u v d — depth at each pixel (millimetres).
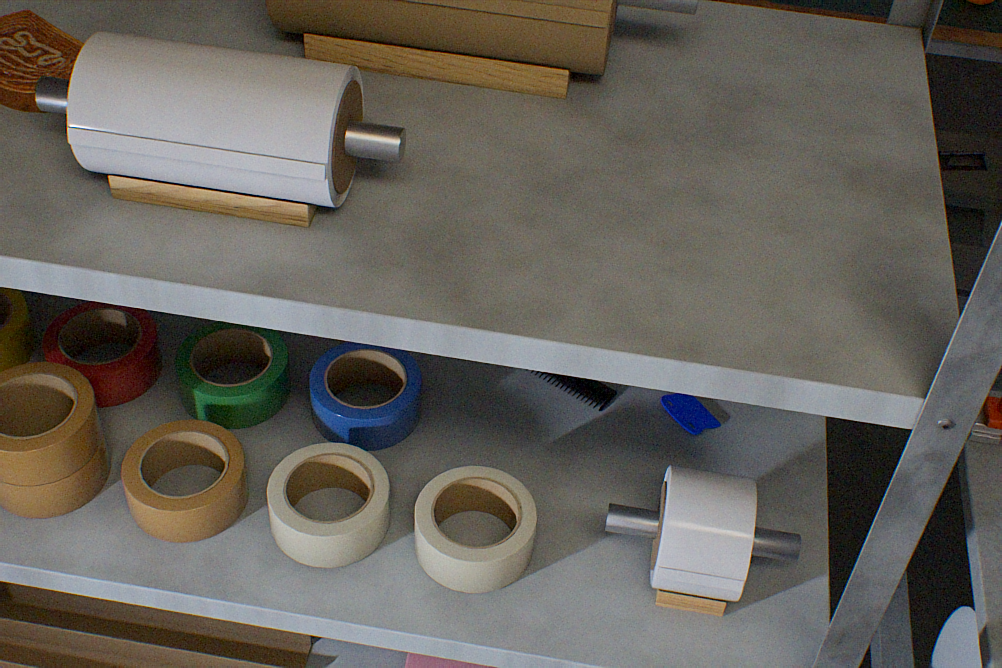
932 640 2216
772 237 929
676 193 960
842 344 853
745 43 1118
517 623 1124
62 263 864
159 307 875
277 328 871
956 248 2641
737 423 1310
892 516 897
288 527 1126
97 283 868
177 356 1265
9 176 927
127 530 1170
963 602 2277
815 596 1163
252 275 867
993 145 2915
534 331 844
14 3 1094
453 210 930
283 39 1079
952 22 2154
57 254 870
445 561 1120
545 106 1031
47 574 1136
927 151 1018
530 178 962
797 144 1014
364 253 890
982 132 2971
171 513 1132
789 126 1032
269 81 855
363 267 880
